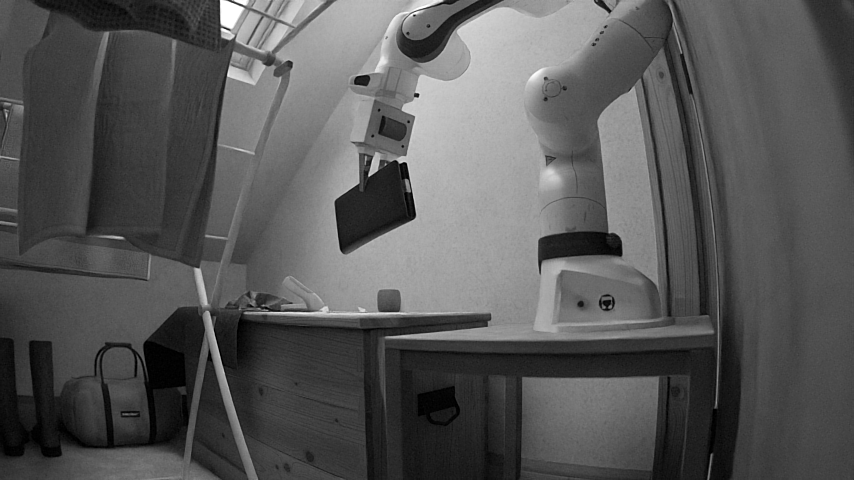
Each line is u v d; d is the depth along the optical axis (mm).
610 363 449
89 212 431
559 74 610
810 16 80
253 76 1416
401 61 840
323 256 1597
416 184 1346
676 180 851
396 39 769
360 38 1485
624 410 886
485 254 1169
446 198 1269
